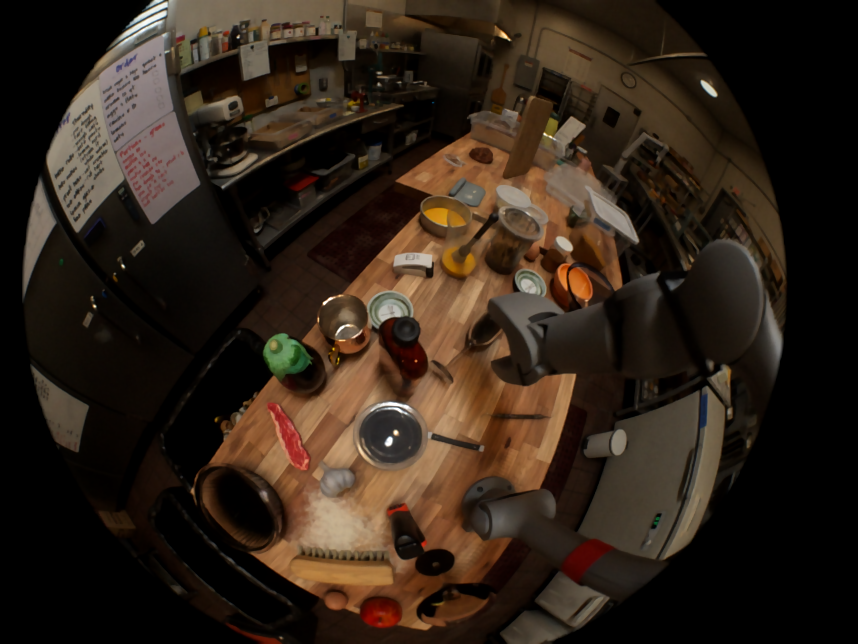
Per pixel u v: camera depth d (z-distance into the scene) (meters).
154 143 0.384
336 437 0.354
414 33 2.045
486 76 2.395
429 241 0.639
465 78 2.275
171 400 0.949
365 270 0.566
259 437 0.329
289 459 0.310
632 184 1.878
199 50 0.455
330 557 0.205
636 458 0.652
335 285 1.597
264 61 0.888
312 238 1.837
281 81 1.321
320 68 1.546
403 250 0.612
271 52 1.022
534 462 0.335
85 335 0.275
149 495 0.424
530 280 0.581
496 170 0.915
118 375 0.467
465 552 0.229
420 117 2.584
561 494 0.850
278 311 1.443
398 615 0.101
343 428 0.365
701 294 0.052
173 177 0.543
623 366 0.117
